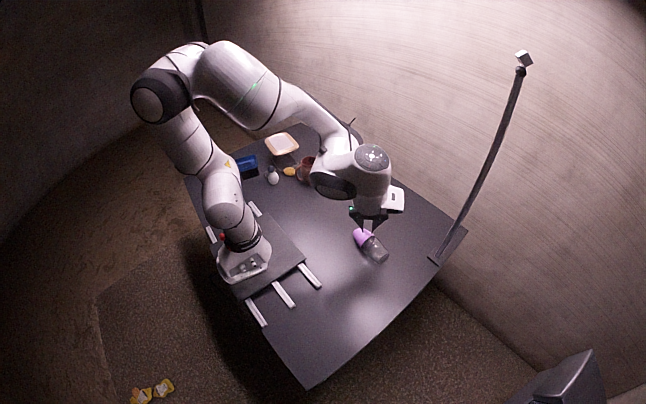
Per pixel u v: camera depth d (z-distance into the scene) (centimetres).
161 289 147.8
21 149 166.2
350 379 108.2
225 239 72.4
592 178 40.2
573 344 55.7
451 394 92.0
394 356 115.6
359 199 52.4
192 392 97.2
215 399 96.4
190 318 133.8
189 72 29.4
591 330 45.1
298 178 110.3
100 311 125.3
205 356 116.0
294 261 81.4
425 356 112.7
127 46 273.3
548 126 49.6
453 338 117.5
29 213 225.9
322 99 142.9
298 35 123.6
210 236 90.8
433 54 72.1
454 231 67.3
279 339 64.5
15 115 121.8
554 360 68.4
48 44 121.3
